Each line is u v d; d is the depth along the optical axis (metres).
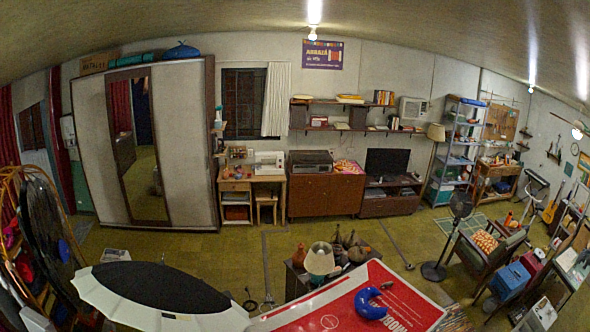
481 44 1.236
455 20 0.842
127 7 0.740
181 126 2.845
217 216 3.481
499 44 0.987
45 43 0.700
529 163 4.352
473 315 2.206
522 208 4.281
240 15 1.540
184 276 1.460
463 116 3.709
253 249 3.298
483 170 4.164
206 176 3.157
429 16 0.926
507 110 4.100
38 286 0.831
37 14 0.287
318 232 3.697
